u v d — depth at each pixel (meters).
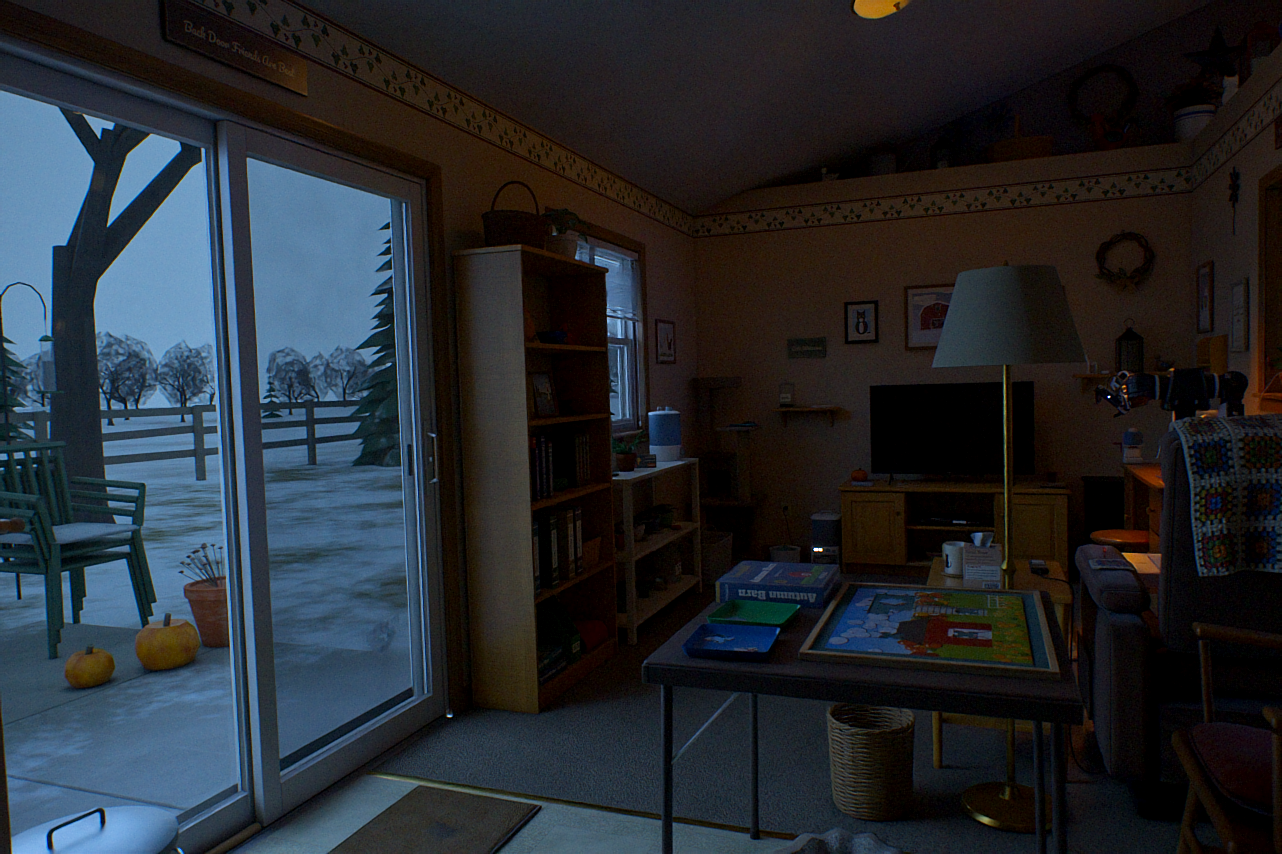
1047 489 5.163
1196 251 5.129
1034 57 5.531
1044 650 1.658
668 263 5.814
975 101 6.002
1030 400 5.368
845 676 1.577
